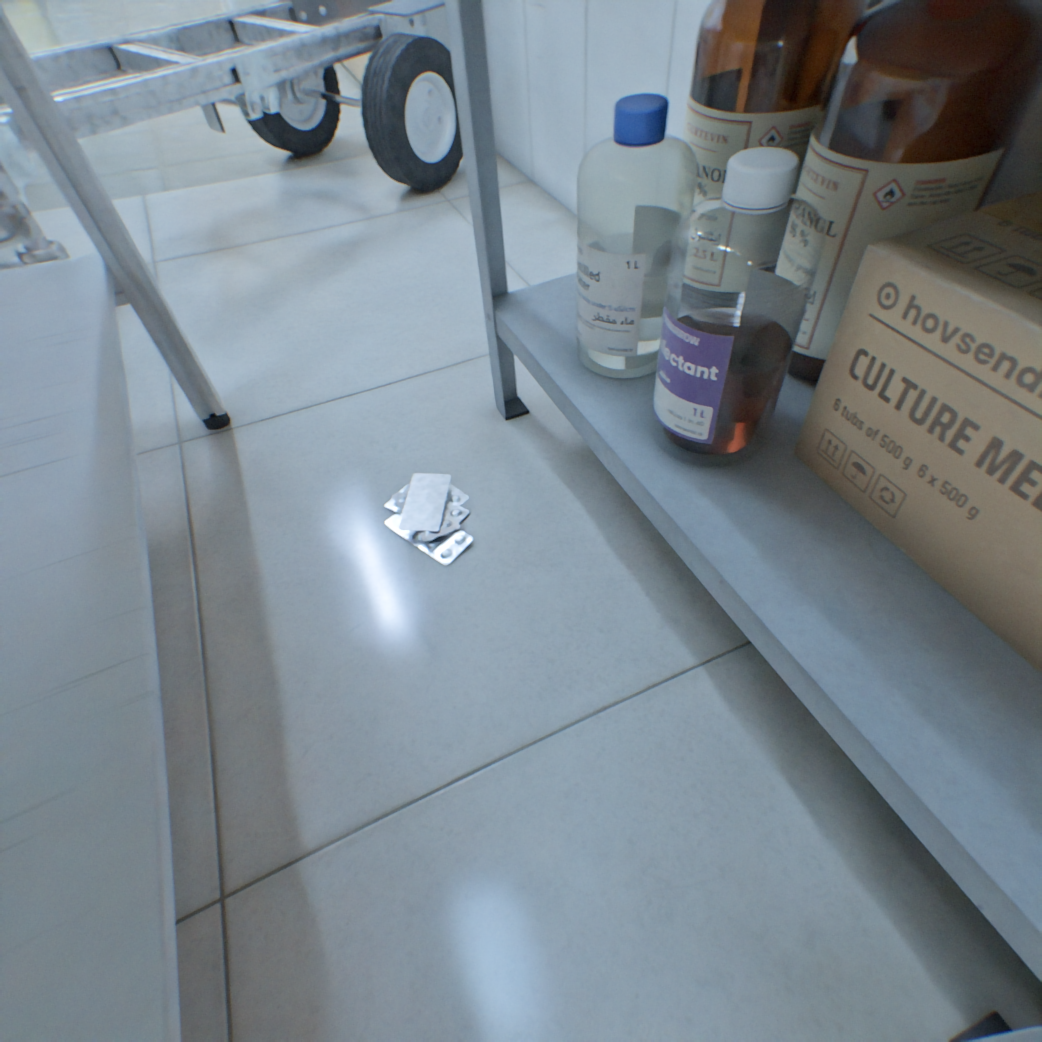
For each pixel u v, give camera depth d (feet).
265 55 3.701
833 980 1.421
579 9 3.465
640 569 2.195
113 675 1.160
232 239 4.261
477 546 2.314
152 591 2.265
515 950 1.480
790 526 1.597
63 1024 0.831
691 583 2.142
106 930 0.893
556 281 2.551
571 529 2.343
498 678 1.941
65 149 2.091
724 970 1.437
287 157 5.270
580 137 3.859
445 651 2.018
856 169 1.587
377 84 4.082
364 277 3.823
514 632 2.050
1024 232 1.321
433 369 3.125
